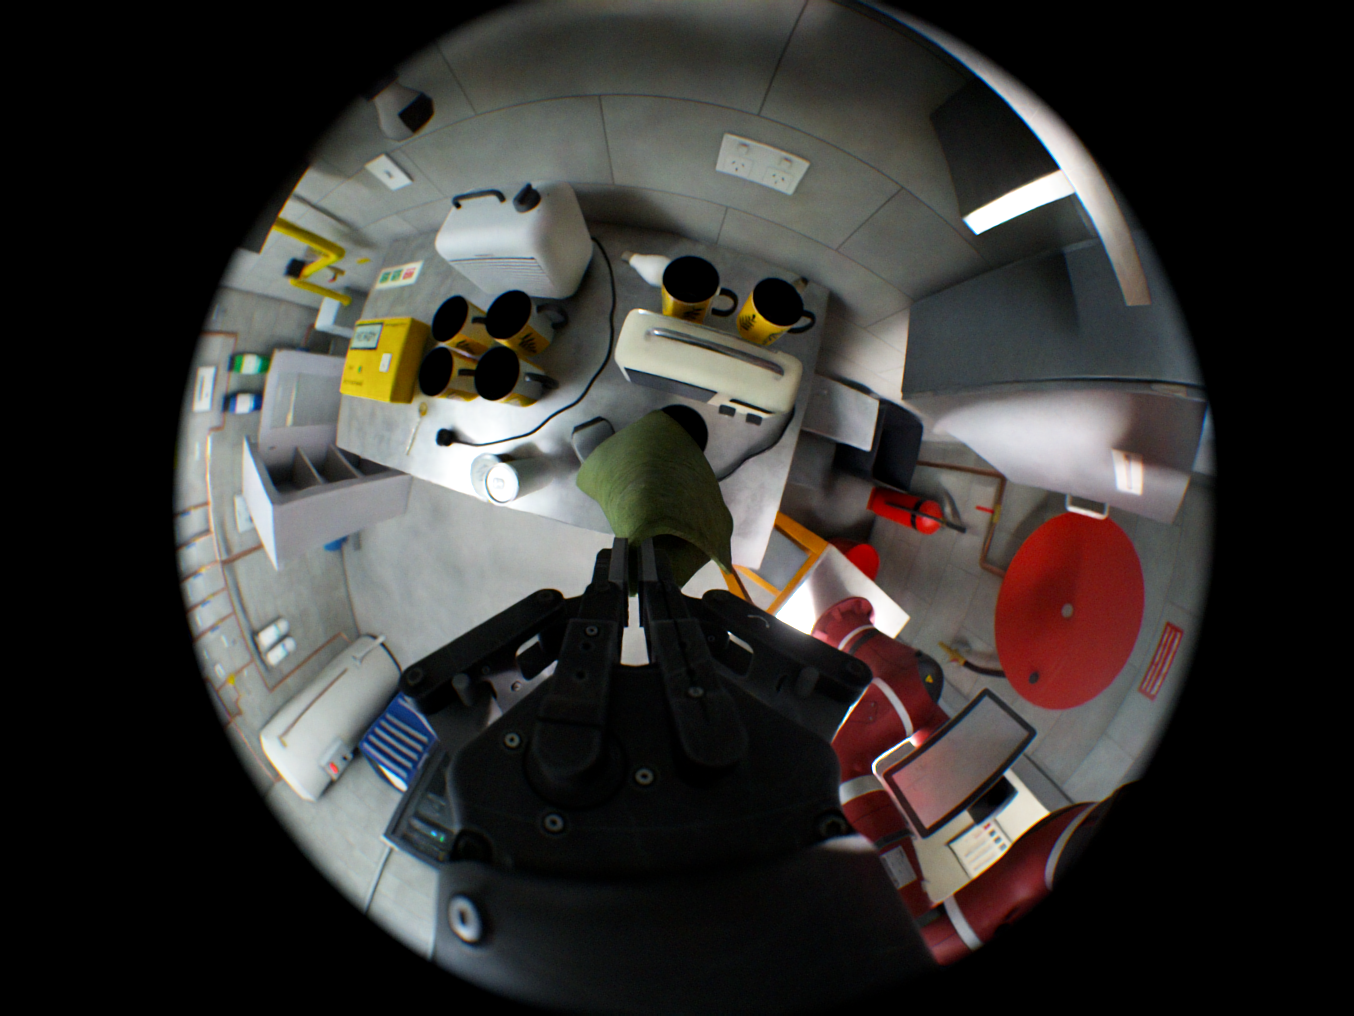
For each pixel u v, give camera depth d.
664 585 0.098
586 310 0.470
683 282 0.444
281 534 0.363
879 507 1.352
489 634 0.065
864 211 0.260
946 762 0.251
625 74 0.095
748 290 0.492
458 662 0.053
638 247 0.453
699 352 0.363
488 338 0.425
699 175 0.285
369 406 0.428
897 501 1.227
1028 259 0.140
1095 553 0.284
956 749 0.258
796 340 0.519
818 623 0.679
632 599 1.518
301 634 0.670
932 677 0.345
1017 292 0.180
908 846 0.131
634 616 1.538
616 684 0.061
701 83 0.112
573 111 0.147
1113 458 0.127
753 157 0.224
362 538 1.256
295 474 0.586
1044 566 0.460
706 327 0.351
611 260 0.454
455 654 0.055
